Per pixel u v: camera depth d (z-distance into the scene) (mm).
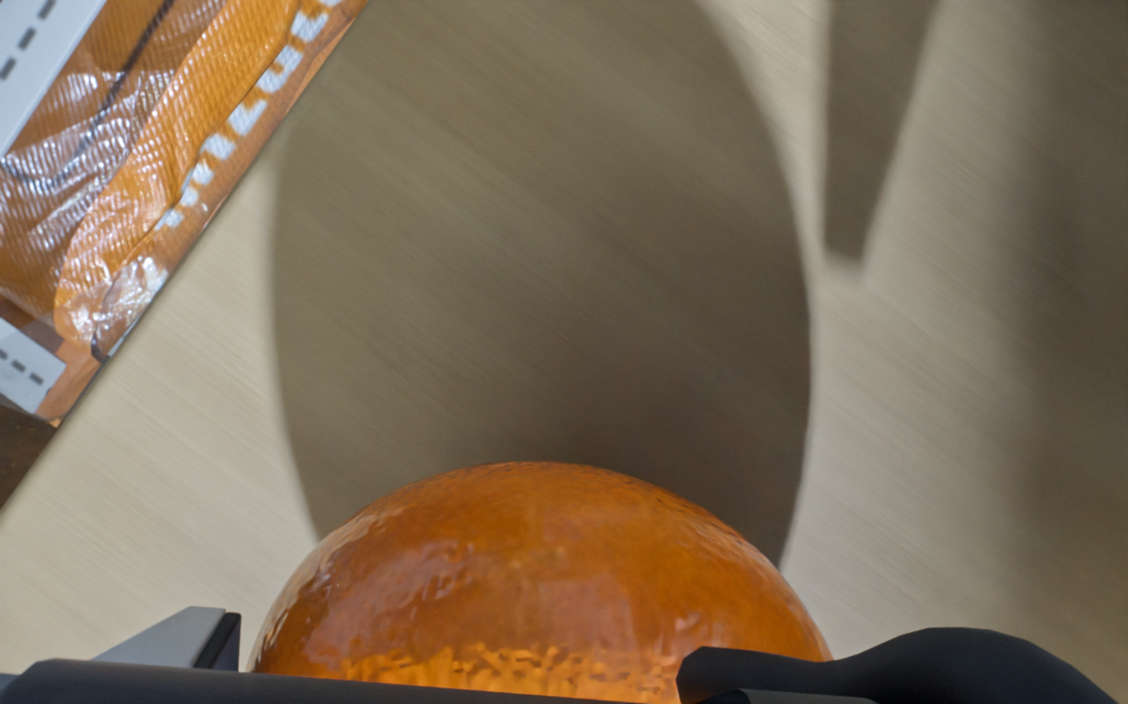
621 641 180
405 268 246
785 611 197
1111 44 242
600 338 246
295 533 249
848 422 246
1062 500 246
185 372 248
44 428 1121
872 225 244
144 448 249
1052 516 246
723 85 243
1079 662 247
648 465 247
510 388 247
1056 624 247
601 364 246
